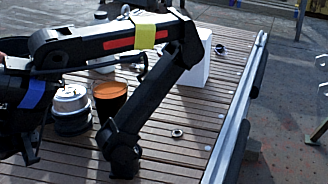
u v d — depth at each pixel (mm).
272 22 3697
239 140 903
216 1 3174
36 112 494
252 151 1535
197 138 832
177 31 614
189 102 978
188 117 907
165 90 653
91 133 782
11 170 647
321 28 3816
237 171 810
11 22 2512
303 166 1588
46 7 2923
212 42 1439
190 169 732
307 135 1812
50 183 637
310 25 3856
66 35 478
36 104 482
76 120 748
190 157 766
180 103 963
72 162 692
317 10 4050
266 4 3221
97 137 629
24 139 498
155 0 3393
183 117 904
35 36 473
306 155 1668
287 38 3280
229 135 881
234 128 895
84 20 2798
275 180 1471
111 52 533
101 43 514
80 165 688
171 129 847
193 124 882
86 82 979
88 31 511
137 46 563
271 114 1960
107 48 526
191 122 888
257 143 1591
